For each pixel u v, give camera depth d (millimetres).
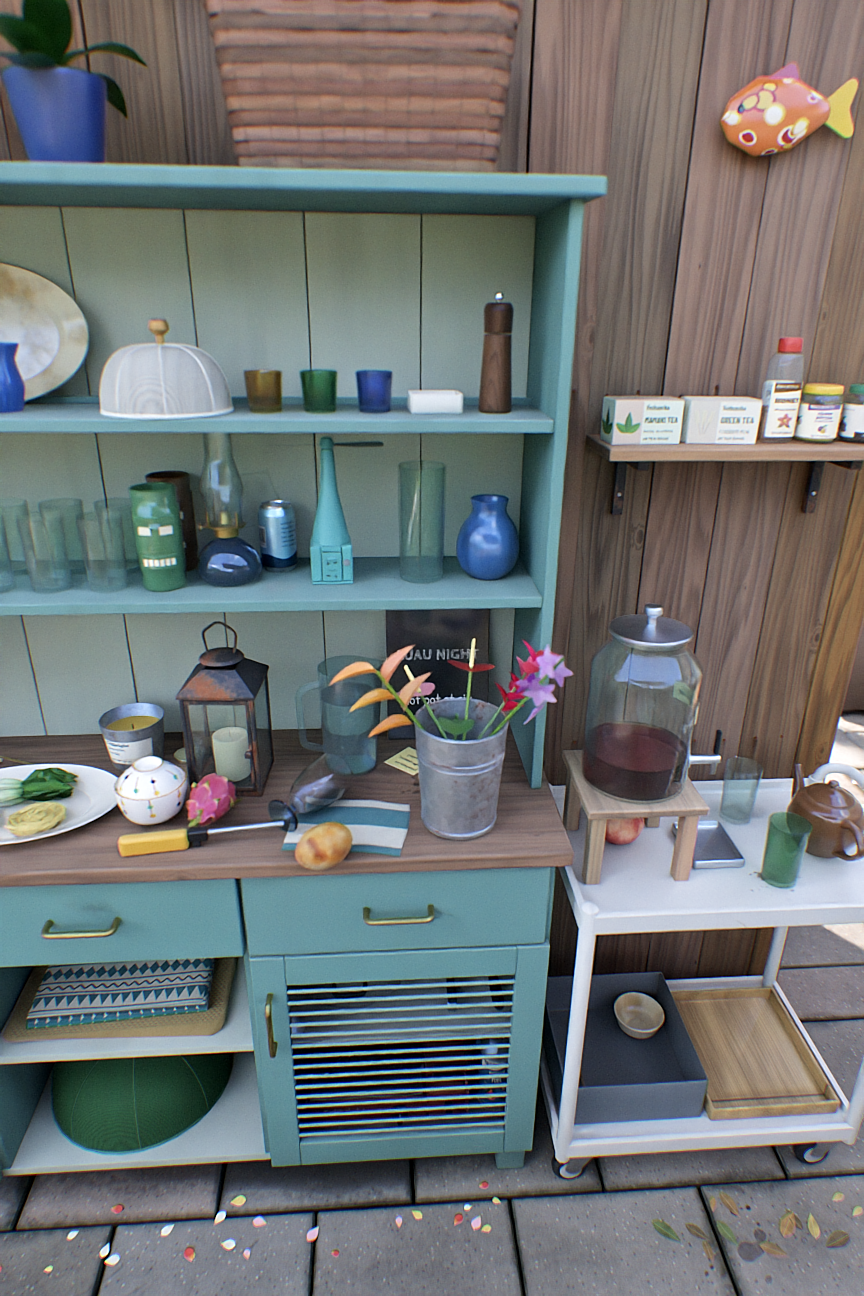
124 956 1384
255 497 1519
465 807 1337
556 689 1748
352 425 1235
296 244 1354
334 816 1431
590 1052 1848
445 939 1421
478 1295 1511
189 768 1460
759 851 1598
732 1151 1774
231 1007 1637
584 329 1456
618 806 1436
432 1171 1725
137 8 1225
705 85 1320
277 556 1459
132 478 1488
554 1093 1757
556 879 1961
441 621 1629
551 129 1327
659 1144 1644
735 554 1653
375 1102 1576
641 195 1378
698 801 1453
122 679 1648
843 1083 1932
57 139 1072
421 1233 1610
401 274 1384
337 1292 1513
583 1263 1563
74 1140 1657
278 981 1432
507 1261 1565
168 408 1209
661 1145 1646
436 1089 1573
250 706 1410
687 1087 1667
